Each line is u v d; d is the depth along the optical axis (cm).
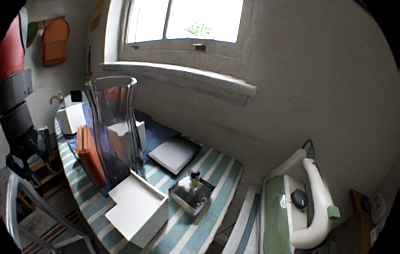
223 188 25.8
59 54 49.6
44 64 41.8
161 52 52.0
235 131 37.2
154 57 55.3
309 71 19.8
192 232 16.8
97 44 63.6
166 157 29.0
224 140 40.5
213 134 41.9
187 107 43.2
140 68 42.6
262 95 29.0
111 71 60.7
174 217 18.7
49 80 59.0
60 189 72.5
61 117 26.2
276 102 27.6
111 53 65.1
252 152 36.6
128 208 12.1
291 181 20.8
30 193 15.1
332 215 6.3
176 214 19.3
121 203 12.4
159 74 41.6
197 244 14.9
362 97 11.3
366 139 12.3
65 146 25.2
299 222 12.5
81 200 15.7
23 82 5.6
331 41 12.5
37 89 49.2
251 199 25.4
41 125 63.0
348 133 17.0
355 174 16.1
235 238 17.3
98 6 48.3
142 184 15.7
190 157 30.8
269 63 24.8
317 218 8.3
